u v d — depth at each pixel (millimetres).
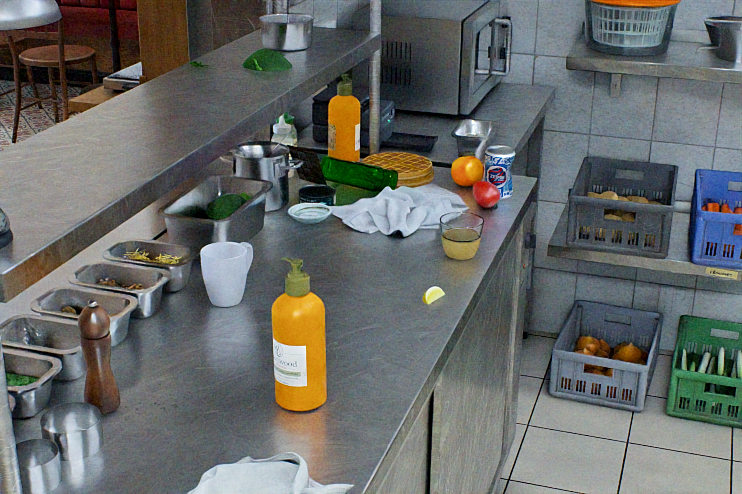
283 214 2409
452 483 2171
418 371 1758
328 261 2169
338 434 1582
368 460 1521
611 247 3178
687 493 2962
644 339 3750
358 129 2691
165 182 1642
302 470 1419
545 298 3809
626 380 3324
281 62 2232
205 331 1881
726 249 3077
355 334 1877
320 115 2869
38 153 1703
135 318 1920
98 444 1533
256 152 2482
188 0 2792
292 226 2342
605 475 3039
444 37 3044
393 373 1751
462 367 2111
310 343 1599
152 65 2985
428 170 2595
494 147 2521
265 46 2408
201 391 1692
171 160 1676
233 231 2159
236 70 2227
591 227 3180
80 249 1435
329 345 1838
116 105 1969
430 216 2338
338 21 3255
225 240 2132
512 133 3008
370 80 2664
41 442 1482
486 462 2567
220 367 1763
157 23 2932
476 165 2558
